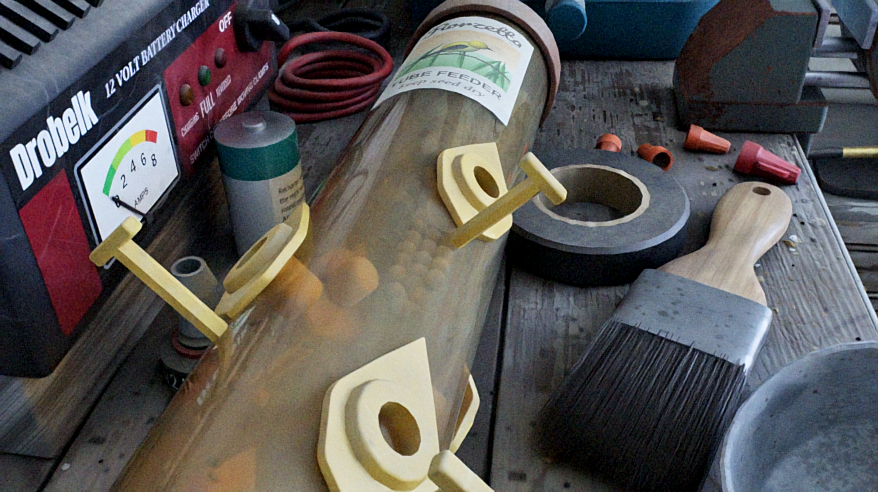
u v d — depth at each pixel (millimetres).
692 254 344
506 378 308
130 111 290
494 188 274
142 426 293
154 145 308
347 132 467
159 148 312
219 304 230
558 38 497
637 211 361
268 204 349
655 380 286
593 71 525
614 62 535
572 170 393
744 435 244
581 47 531
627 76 517
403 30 588
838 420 263
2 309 241
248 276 222
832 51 446
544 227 353
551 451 280
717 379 285
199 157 346
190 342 299
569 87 507
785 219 367
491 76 336
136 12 294
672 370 287
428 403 195
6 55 240
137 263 200
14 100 236
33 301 246
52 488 273
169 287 203
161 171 314
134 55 290
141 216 302
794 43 420
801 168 423
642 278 328
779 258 363
